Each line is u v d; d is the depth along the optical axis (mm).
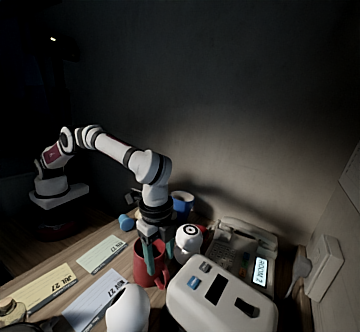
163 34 648
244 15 496
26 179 1227
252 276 445
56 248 664
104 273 455
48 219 688
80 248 518
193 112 656
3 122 1909
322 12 414
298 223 546
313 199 509
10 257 614
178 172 765
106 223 821
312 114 464
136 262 414
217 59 564
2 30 1146
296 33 445
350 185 352
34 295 391
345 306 274
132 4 691
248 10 489
